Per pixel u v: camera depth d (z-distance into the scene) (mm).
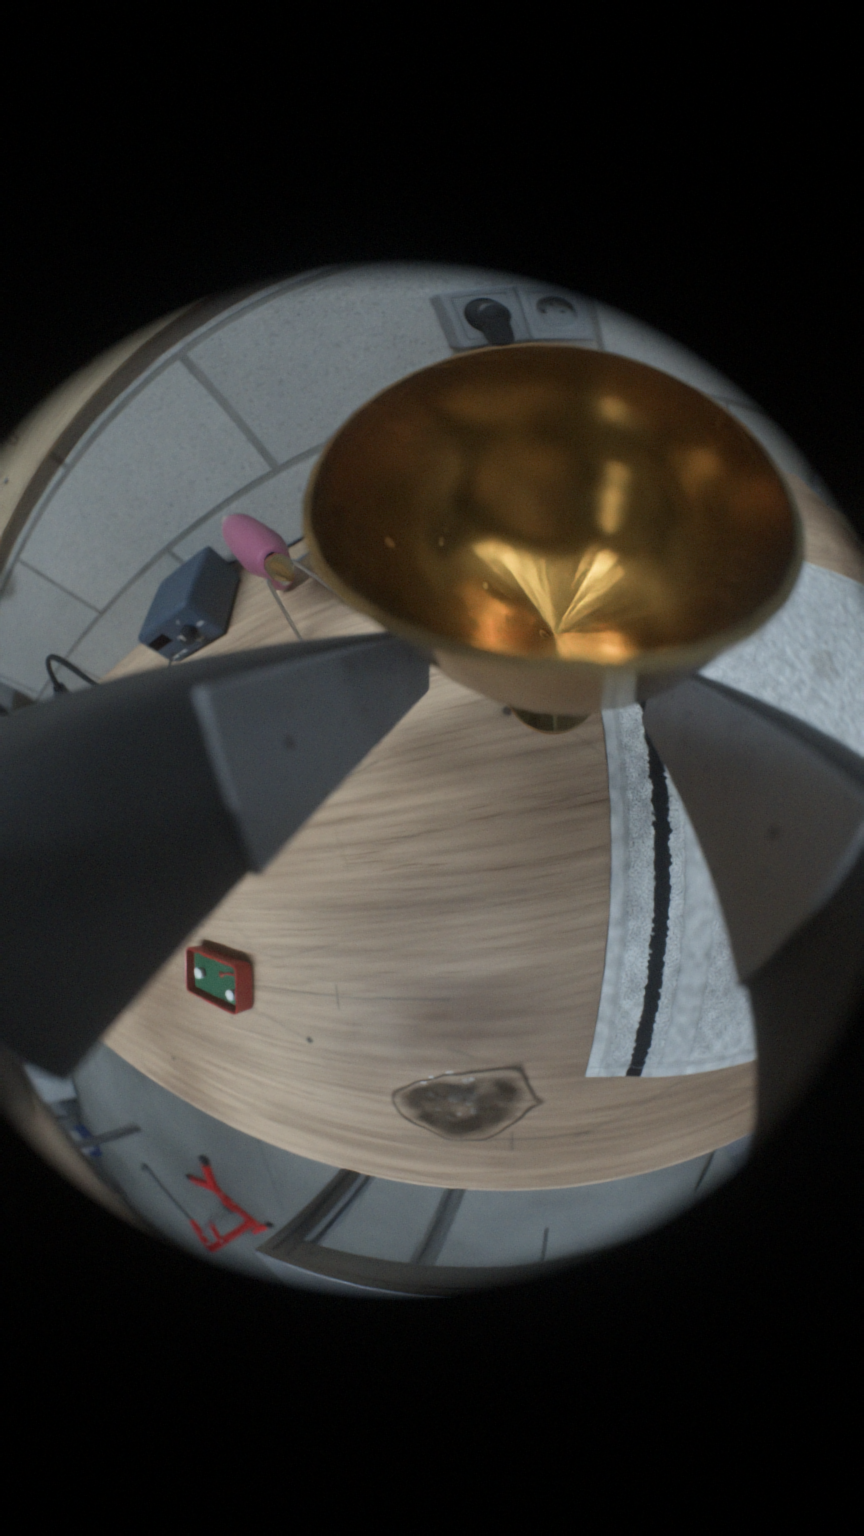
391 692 62
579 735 197
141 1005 279
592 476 50
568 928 171
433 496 61
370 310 107
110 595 383
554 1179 111
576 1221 435
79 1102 1642
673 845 156
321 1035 203
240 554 201
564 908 175
